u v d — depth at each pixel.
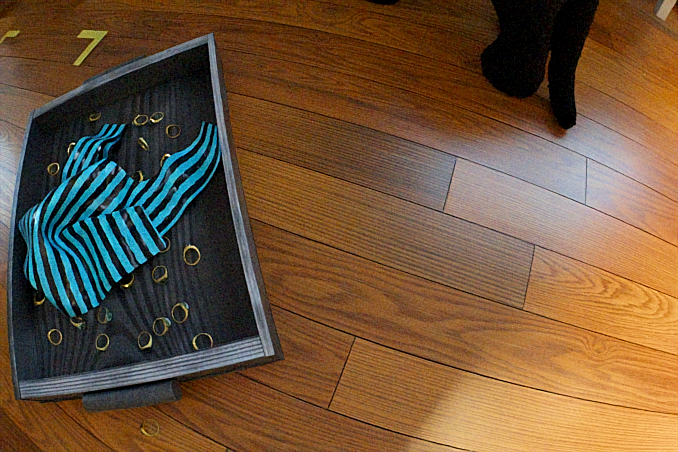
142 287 0.392
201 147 0.463
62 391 0.295
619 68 0.565
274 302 0.398
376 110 0.500
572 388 0.352
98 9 0.650
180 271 0.400
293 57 0.543
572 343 0.374
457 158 0.470
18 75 0.581
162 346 0.366
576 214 0.440
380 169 0.463
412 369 0.370
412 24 0.579
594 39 0.596
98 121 0.493
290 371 0.369
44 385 0.295
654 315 0.380
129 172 0.453
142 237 0.396
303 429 0.344
